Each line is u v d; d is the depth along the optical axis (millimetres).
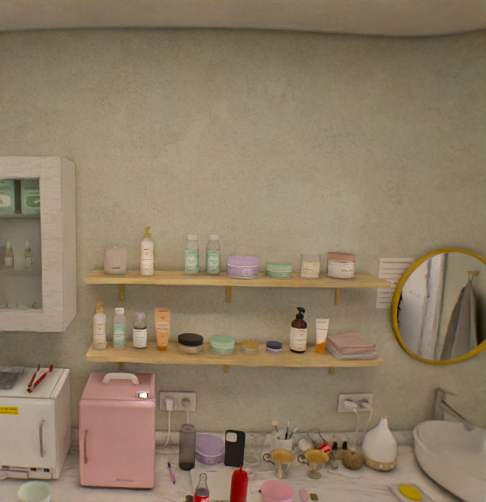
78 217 1686
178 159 1642
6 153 1663
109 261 1572
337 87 1586
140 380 1627
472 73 1559
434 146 1599
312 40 1566
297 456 1695
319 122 1606
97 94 1621
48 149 1655
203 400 1768
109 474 1478
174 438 1778
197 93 1608
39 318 1495
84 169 1660
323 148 1618
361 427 1761
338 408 1743
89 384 1591
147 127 1631
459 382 1721
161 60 1597
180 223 1674
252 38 1574
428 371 1719
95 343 1634
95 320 1622
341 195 1638
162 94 1613
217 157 1636
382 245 1658
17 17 1475
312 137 1614
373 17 1396
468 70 1558
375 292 1683
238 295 1704
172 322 1729
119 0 1352
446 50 1551
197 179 1650
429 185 1620
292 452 1725
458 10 1377
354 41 1559
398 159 1612
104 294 1723
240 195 1652
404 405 1742
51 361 1769
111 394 1509
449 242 1646
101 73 1611
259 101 1604
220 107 1612
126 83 1612
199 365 1748
